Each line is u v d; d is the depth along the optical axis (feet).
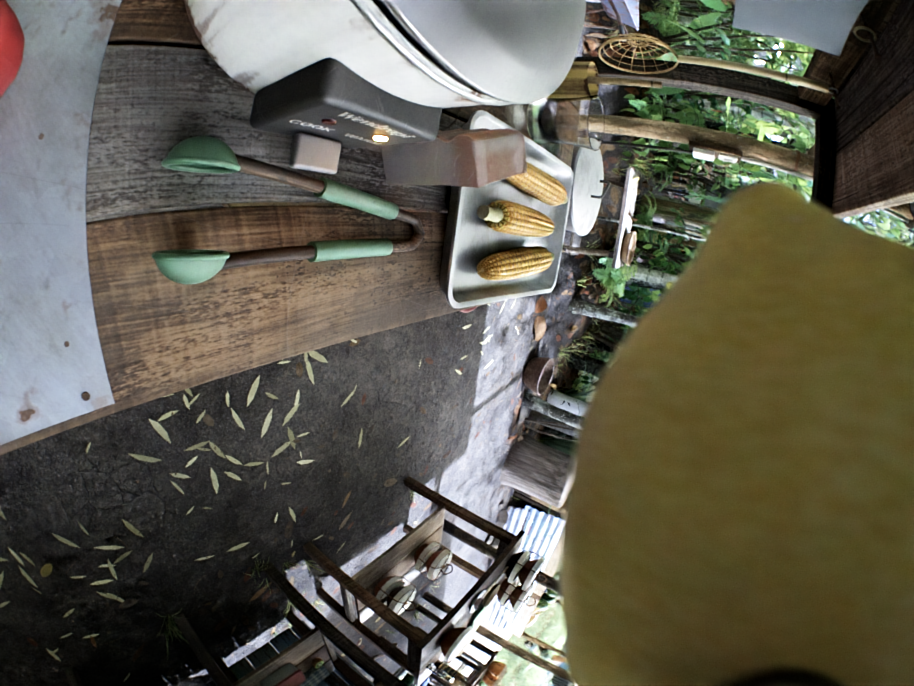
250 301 0.844
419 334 5.793
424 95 0.537
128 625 2.478
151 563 2.815
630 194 7.370
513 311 8.348
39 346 0.416
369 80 0.487
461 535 7.688
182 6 0.380
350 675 4.086
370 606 4.176
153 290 0.623
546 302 9.918
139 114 0.448
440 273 1.441
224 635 3.829
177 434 2.971
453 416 7.540
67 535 1.935
